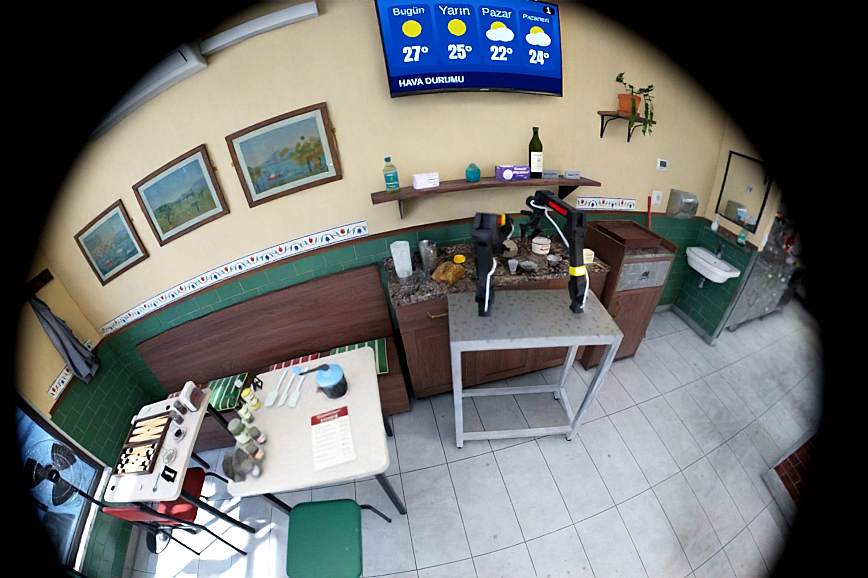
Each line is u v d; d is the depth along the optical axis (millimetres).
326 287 1702
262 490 947
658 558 1064
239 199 1242
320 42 762
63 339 1043
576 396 1930
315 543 1046
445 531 1438
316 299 1739
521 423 1853
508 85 983
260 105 923
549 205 1066
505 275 1488
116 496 929
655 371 1955
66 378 1119
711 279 1625
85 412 1259
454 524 1460
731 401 1579
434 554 1356
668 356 2039
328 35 743
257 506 1639
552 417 1845
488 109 1135
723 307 1773
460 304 1335
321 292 1716
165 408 1348
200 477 1316
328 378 1148
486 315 1235
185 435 1180
